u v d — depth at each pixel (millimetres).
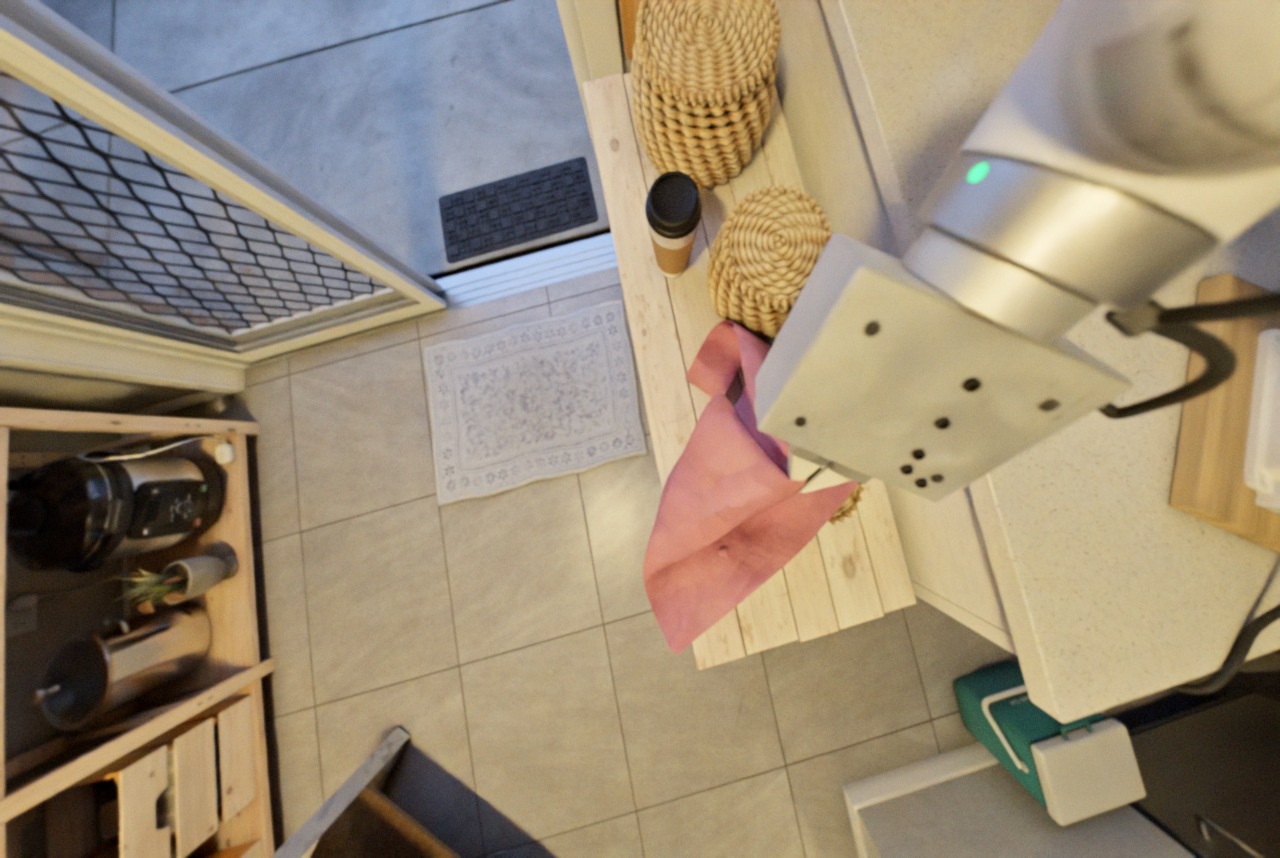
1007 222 88
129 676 844
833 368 131
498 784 1009
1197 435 227
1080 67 64
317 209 758
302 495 1107
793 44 384
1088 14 60
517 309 1175
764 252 301
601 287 1182
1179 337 95
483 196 1214
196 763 855
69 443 972
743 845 987
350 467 1117
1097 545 229
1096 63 59
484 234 1200
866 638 1050
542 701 1034
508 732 1025
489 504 1101
